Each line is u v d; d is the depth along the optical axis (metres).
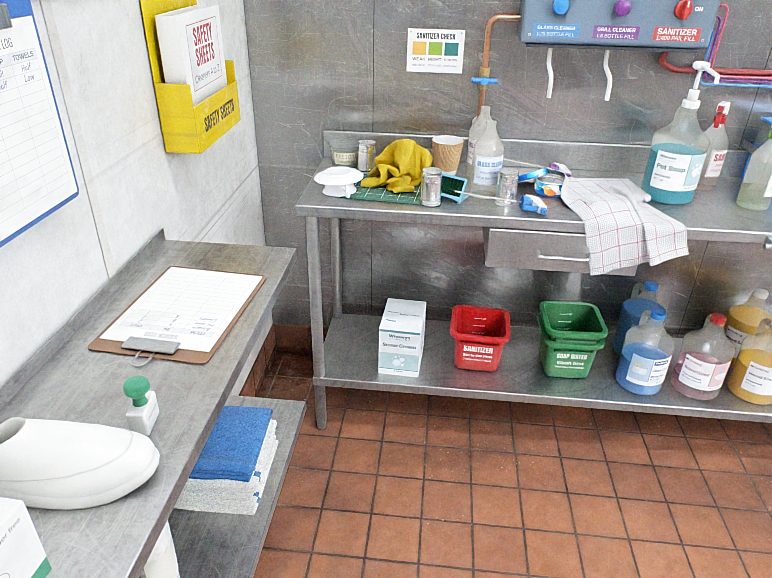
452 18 1.876
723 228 1.653
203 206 1.706
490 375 2.114
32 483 0.754
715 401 2.017
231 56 1.844
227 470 1.307
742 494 1.995
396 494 1.969
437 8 1.866
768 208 1.784
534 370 2.143
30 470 0.748
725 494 1.994
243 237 2.079
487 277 2.327
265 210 2.281
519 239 1.718
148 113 1.351
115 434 0.800
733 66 1.862
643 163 2.018
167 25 1.312
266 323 2.448
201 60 1.443
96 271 1.187
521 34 1.768
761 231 1.640
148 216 1.385
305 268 2.392
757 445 2.191
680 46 1.737
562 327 2.180
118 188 1.247
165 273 1.306
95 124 1.149
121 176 1.255
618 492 1.993
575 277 2.287
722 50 1.843
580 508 1.934
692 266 2.215
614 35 1.738
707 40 1.721
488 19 1.867
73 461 0.758
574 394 2.035
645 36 1.731
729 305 2.279
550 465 2.089
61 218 1.065
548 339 2.024
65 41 1.042
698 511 1.933
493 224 1.705
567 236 1.698
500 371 2.135
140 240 1.355
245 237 2.101
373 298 2.430
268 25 1.944
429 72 1.965
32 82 0.912
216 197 1.801
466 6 1.855
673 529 1.872
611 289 2.297
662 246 1.675
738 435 2.234
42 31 0.981
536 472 2.061
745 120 1.939
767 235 1.638
